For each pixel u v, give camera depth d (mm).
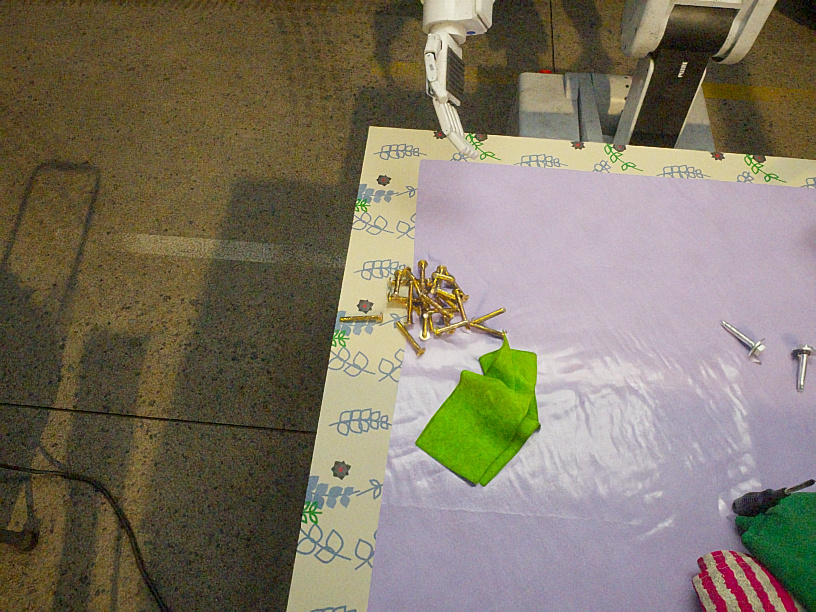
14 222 1887
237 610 1357
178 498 1477
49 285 1774
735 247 942
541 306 890
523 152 1039
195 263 1812
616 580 710
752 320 879
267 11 2396
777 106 2141
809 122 2104
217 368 1646
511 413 765
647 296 899
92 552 1416
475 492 759
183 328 1705
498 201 986
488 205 982
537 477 769
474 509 750
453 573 714
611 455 783
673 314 884
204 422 1578
